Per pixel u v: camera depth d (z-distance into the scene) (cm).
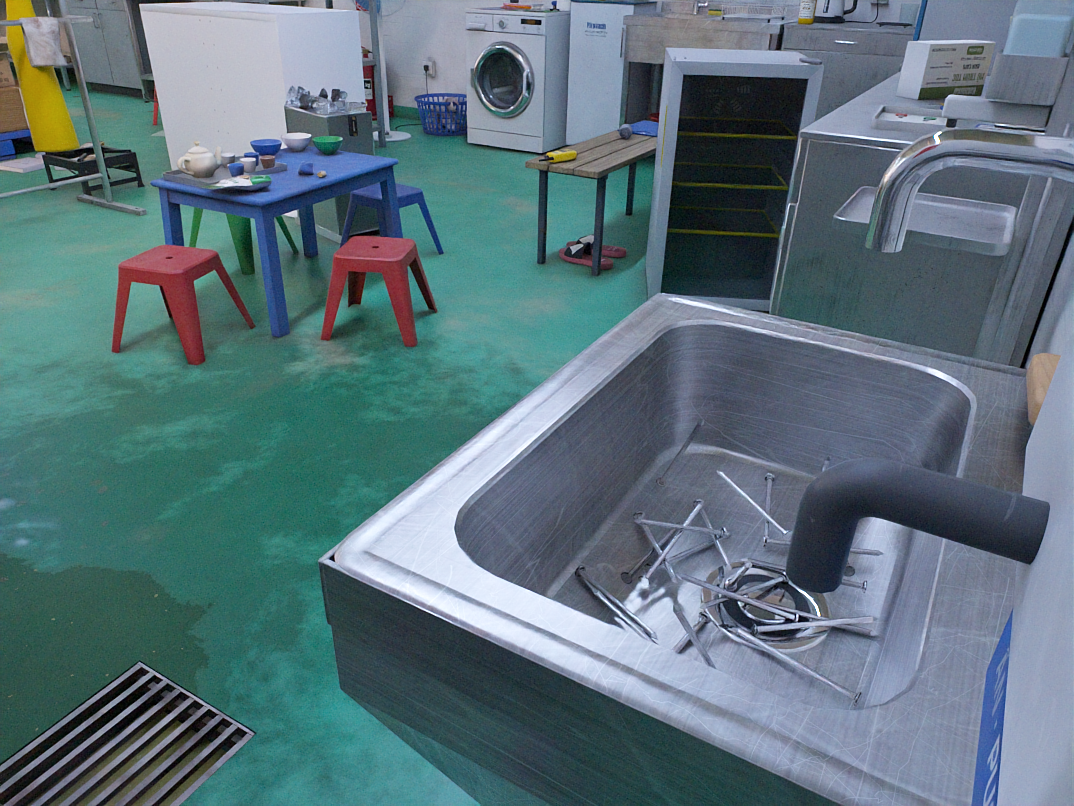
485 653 37.3
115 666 143.4
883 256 150.6
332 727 133.0
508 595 39.1
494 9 502.9
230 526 179.1
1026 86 106.5
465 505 45.7
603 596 54.4
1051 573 10.4
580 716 35.6
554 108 525.4
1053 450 13.2
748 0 457.7
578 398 56.9
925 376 62.7
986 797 14.0
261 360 252.7
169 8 382.0
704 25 442.9
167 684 140.7
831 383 66.8
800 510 13.8
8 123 484.9
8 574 163.9
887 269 151.2
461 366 252.0
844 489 13.0
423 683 41.4
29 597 158.2
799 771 30.8
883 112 166.2
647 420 68.6
